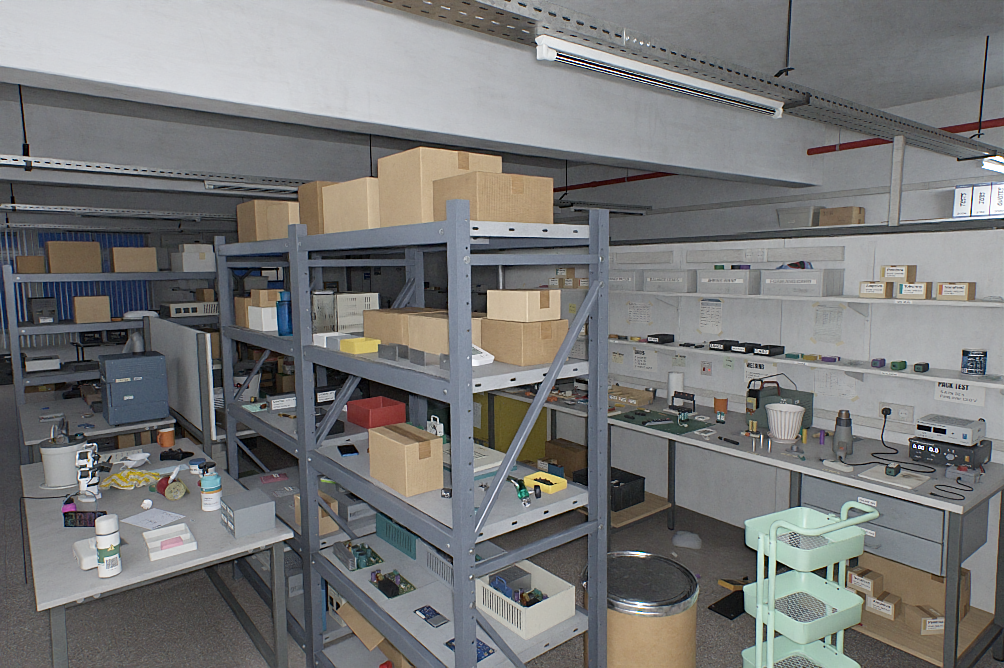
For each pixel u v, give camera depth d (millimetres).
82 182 5281
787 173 5516
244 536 2456
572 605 2191
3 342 10687
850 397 3352
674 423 3605
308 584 2741
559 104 3804
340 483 2401
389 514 2097
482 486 2166
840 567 2604
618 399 4171
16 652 3067
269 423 3122
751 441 3242
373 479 2284
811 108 2530
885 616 2916
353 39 2968
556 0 3119
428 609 2241
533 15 1559
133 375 3892
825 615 2554
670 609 2154
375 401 3236
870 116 2758
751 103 2299
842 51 3970
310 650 2777
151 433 5007
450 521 1903
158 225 11665
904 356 3168
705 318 4033
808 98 2396
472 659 1808
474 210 1854
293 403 3373
